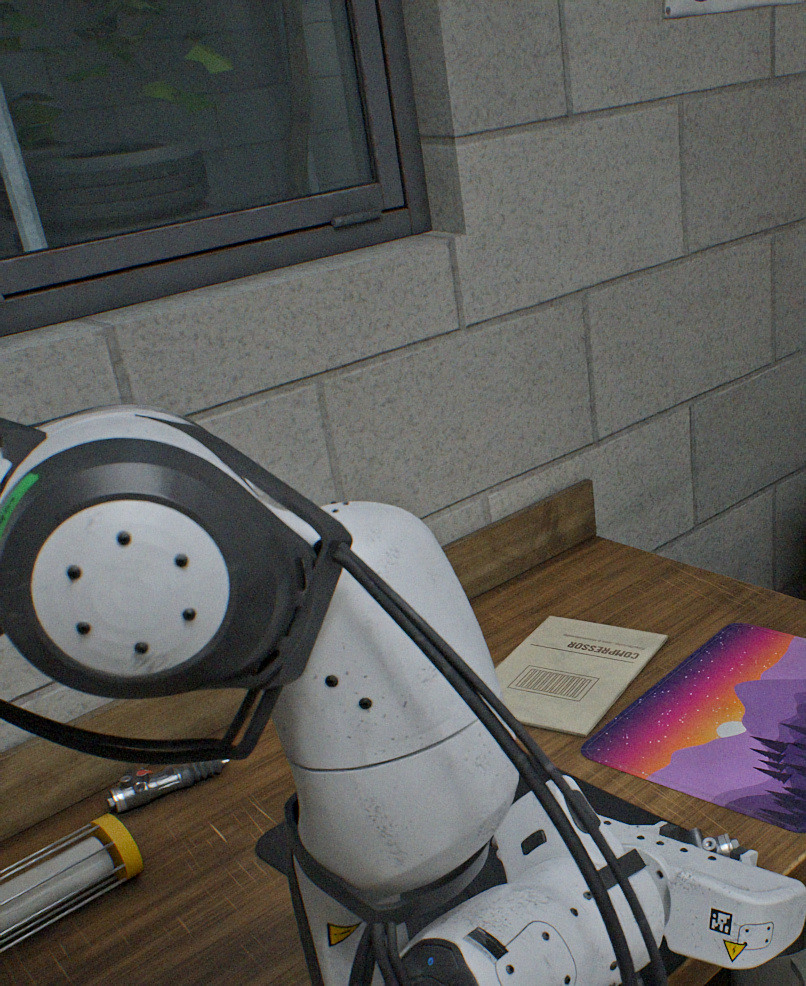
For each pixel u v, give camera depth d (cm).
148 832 111.2
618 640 136.4
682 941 78.5
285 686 55.3
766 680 128.0
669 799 111.1
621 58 143.8
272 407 121.5
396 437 134.4
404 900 60.7
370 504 57.7
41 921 101.4
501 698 60.9
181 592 45.5
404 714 55.7
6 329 105.6
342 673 54.7
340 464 129.7
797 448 197.5
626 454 165.2
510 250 139.2
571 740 120.4
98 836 104.2
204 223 116.7
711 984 208.5
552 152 139.8
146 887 104.5
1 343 103.8
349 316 125.3
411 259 129.2
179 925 100.0
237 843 109.1
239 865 106.3
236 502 47.6
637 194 152.4
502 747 50.8
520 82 133.5
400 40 127.0
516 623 142.4
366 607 54.4
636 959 73.3
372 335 128.1
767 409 187.8
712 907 77.0
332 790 57.2
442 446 139.9
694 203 161.1
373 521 56.0
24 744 110.7
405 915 61.0
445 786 57.3
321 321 122.9
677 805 110.2
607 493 164.5
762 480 192.4
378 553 54.8
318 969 68.5
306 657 52.9
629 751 118.0
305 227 125.1
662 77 149.9
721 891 76.7
